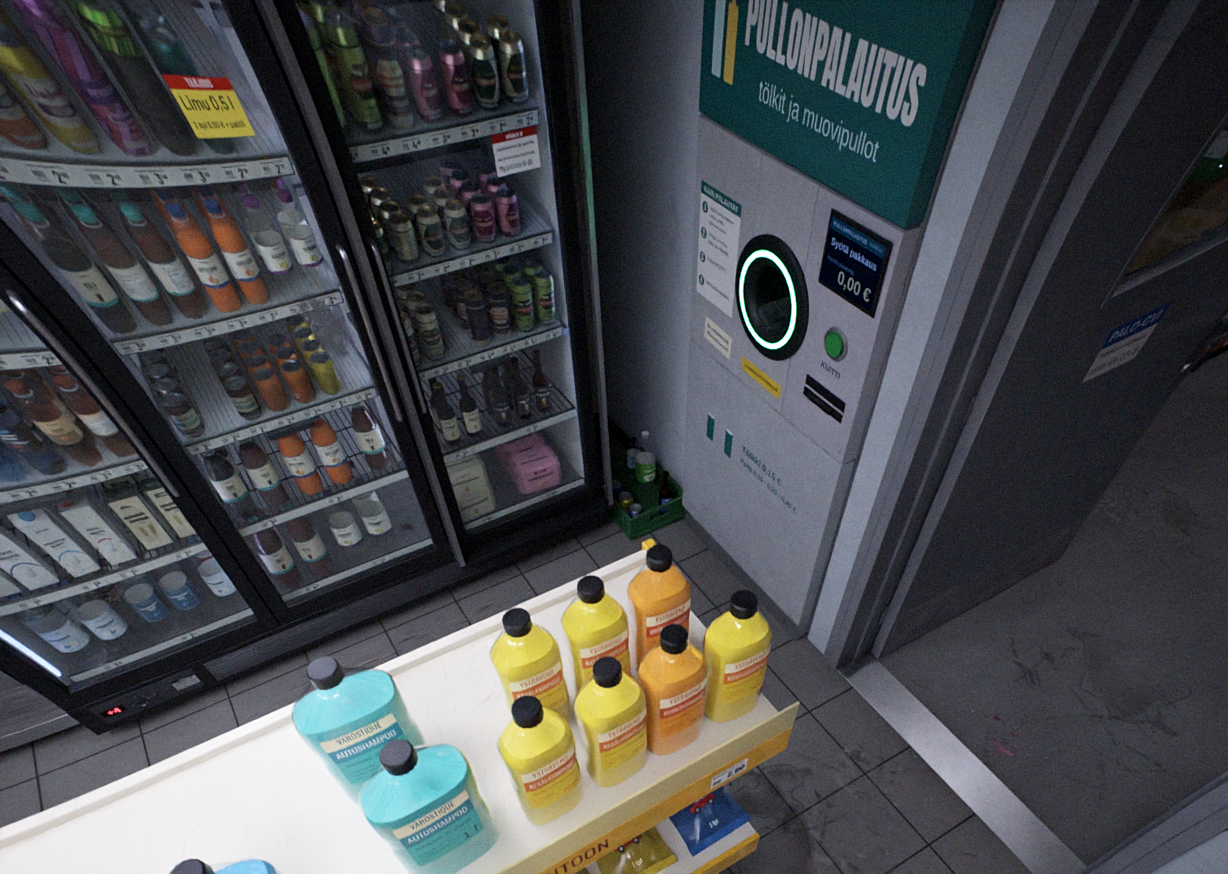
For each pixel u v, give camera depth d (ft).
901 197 5.206
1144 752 8.368
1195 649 9.217
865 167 5.359
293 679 9.047
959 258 5.195
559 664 2.979
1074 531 9.614
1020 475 7.472
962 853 7.679
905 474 6.559
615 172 8.536
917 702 8.765
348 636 9.439
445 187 6.991
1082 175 4.896
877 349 6.081
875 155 5.251
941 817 7.915
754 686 3.188
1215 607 9.611
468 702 3.440
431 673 3.541
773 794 8.077
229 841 3.048
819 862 7.625
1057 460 7.701
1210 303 6.971
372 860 2.993
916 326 5.807
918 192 5.128
